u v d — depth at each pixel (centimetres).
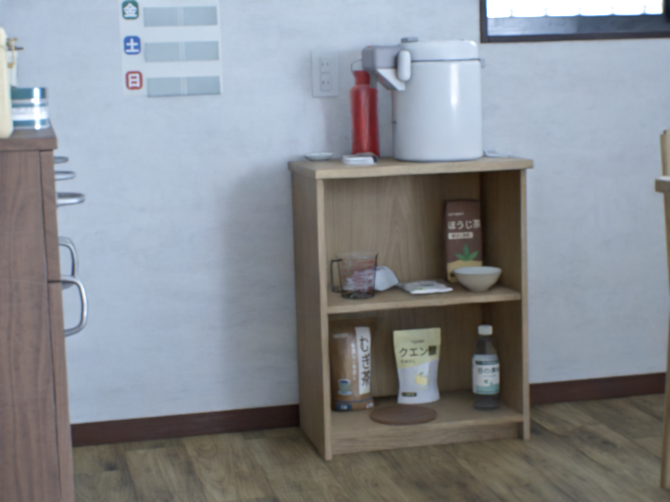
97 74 319.4
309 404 326.6
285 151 332.1
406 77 307.5
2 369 170.4
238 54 326.4
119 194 324.3
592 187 351.8
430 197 339.7
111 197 324.0
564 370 356.8
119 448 326.6
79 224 323.1
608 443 317.3
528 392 320.3
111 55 319.6
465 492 284.1
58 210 321.6
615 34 346.8
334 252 336.0
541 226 350.0
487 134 343.4
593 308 356.4
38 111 200.8
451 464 304.5
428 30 336.3
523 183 313.1
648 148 353.9
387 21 333.6
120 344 329.2
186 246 329.7
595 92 348.5
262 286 335.3
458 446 318.9
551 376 356.2
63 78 317.8
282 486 292.3
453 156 310.3
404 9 334.2
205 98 326.0
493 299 315.9
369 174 301.7
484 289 320.9
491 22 351.4
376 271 328.4
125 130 322.6
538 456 308.6
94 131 321.0
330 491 287.8
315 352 315.2
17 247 168.9
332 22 330.5
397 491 286.3
